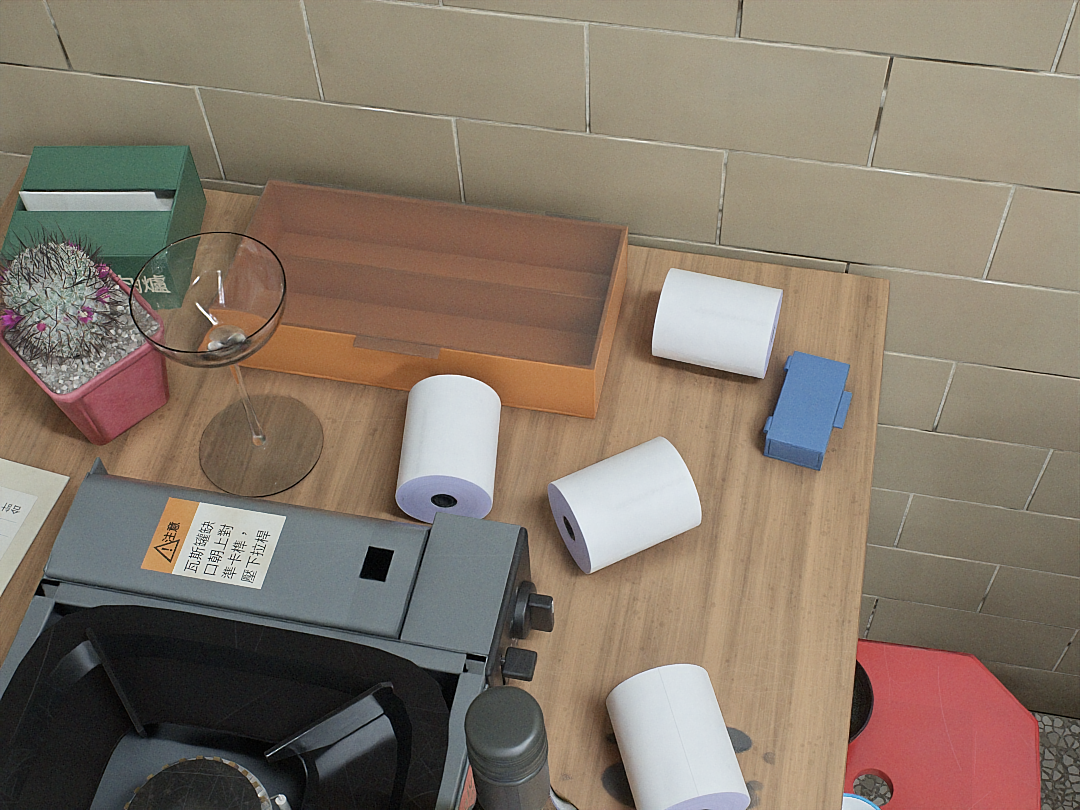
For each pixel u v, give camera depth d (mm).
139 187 1082
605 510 908
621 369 1045
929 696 1191
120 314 993
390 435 1020
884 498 1373
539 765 558
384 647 833
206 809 788
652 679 839
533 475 997
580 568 954
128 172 1091
